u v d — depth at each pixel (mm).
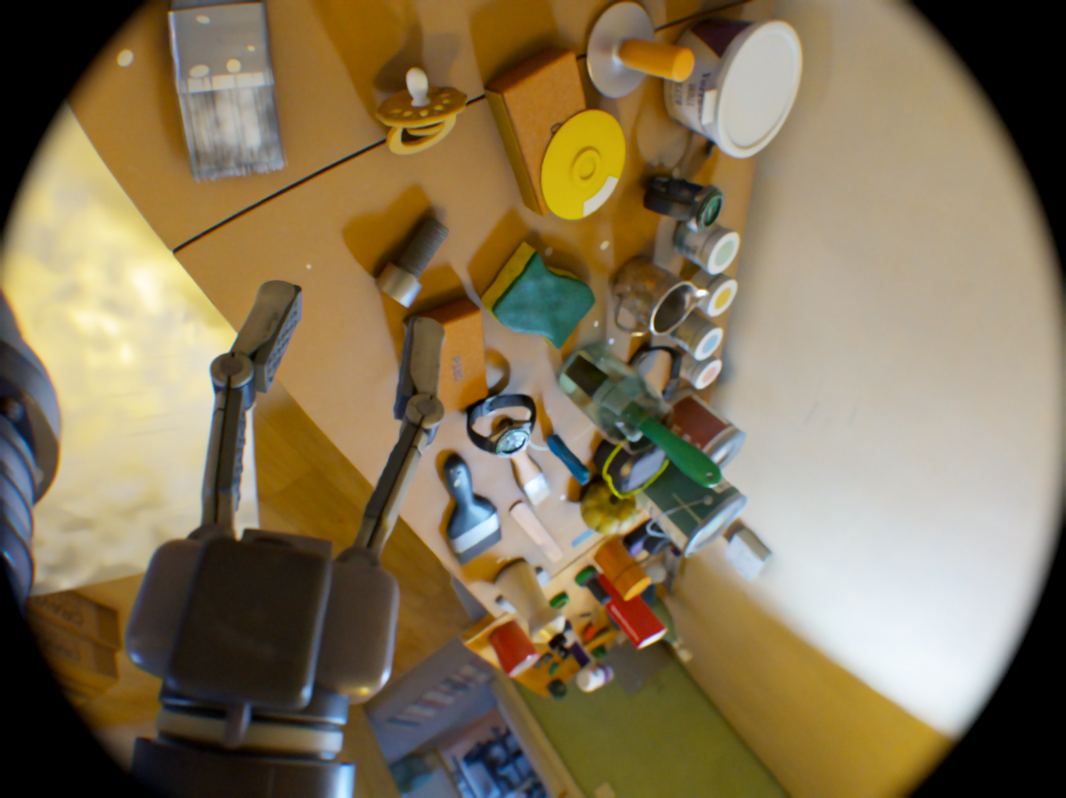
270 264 311
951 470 543
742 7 389
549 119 332
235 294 309
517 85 303
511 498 691
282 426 1301
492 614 1017
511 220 400
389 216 338
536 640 765
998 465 478
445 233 352
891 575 738
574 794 2308
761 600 1244
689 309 524
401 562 2075
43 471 381
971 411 482
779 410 784
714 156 492
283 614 76
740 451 954
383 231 343
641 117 408
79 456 439
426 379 154
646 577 1047
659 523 892
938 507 587
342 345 381
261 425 1260
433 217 358
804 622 1094
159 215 254
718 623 1660
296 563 81
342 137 288
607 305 544
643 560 1374
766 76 362
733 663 1763
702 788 2225
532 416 499
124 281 380
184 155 244
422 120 259
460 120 324
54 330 363
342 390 408
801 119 481
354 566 107
